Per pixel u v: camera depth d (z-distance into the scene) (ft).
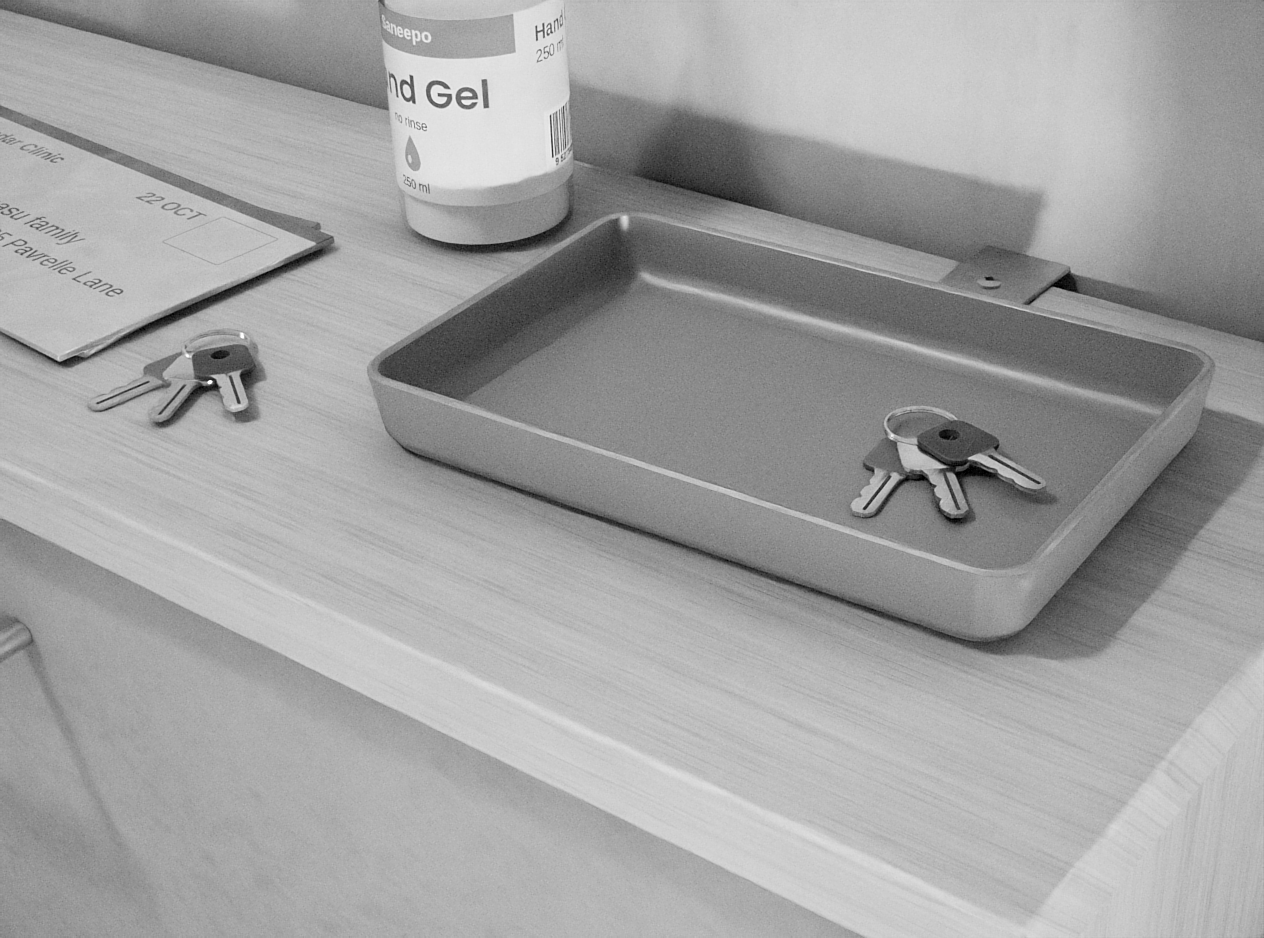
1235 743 1.634
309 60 2.722
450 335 1.912
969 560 1.643
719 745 1.474
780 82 2.249
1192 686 1.511
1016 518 1.693
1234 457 1.788
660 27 2.322
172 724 1.965
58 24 2.968
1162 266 2.050
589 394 1.907
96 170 2.429
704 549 1.678
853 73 2.183
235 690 1.862
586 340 2.002
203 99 2.671
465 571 1.683
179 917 2.137
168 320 2.110
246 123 2.588
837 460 1.786
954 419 1.815
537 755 1.545
